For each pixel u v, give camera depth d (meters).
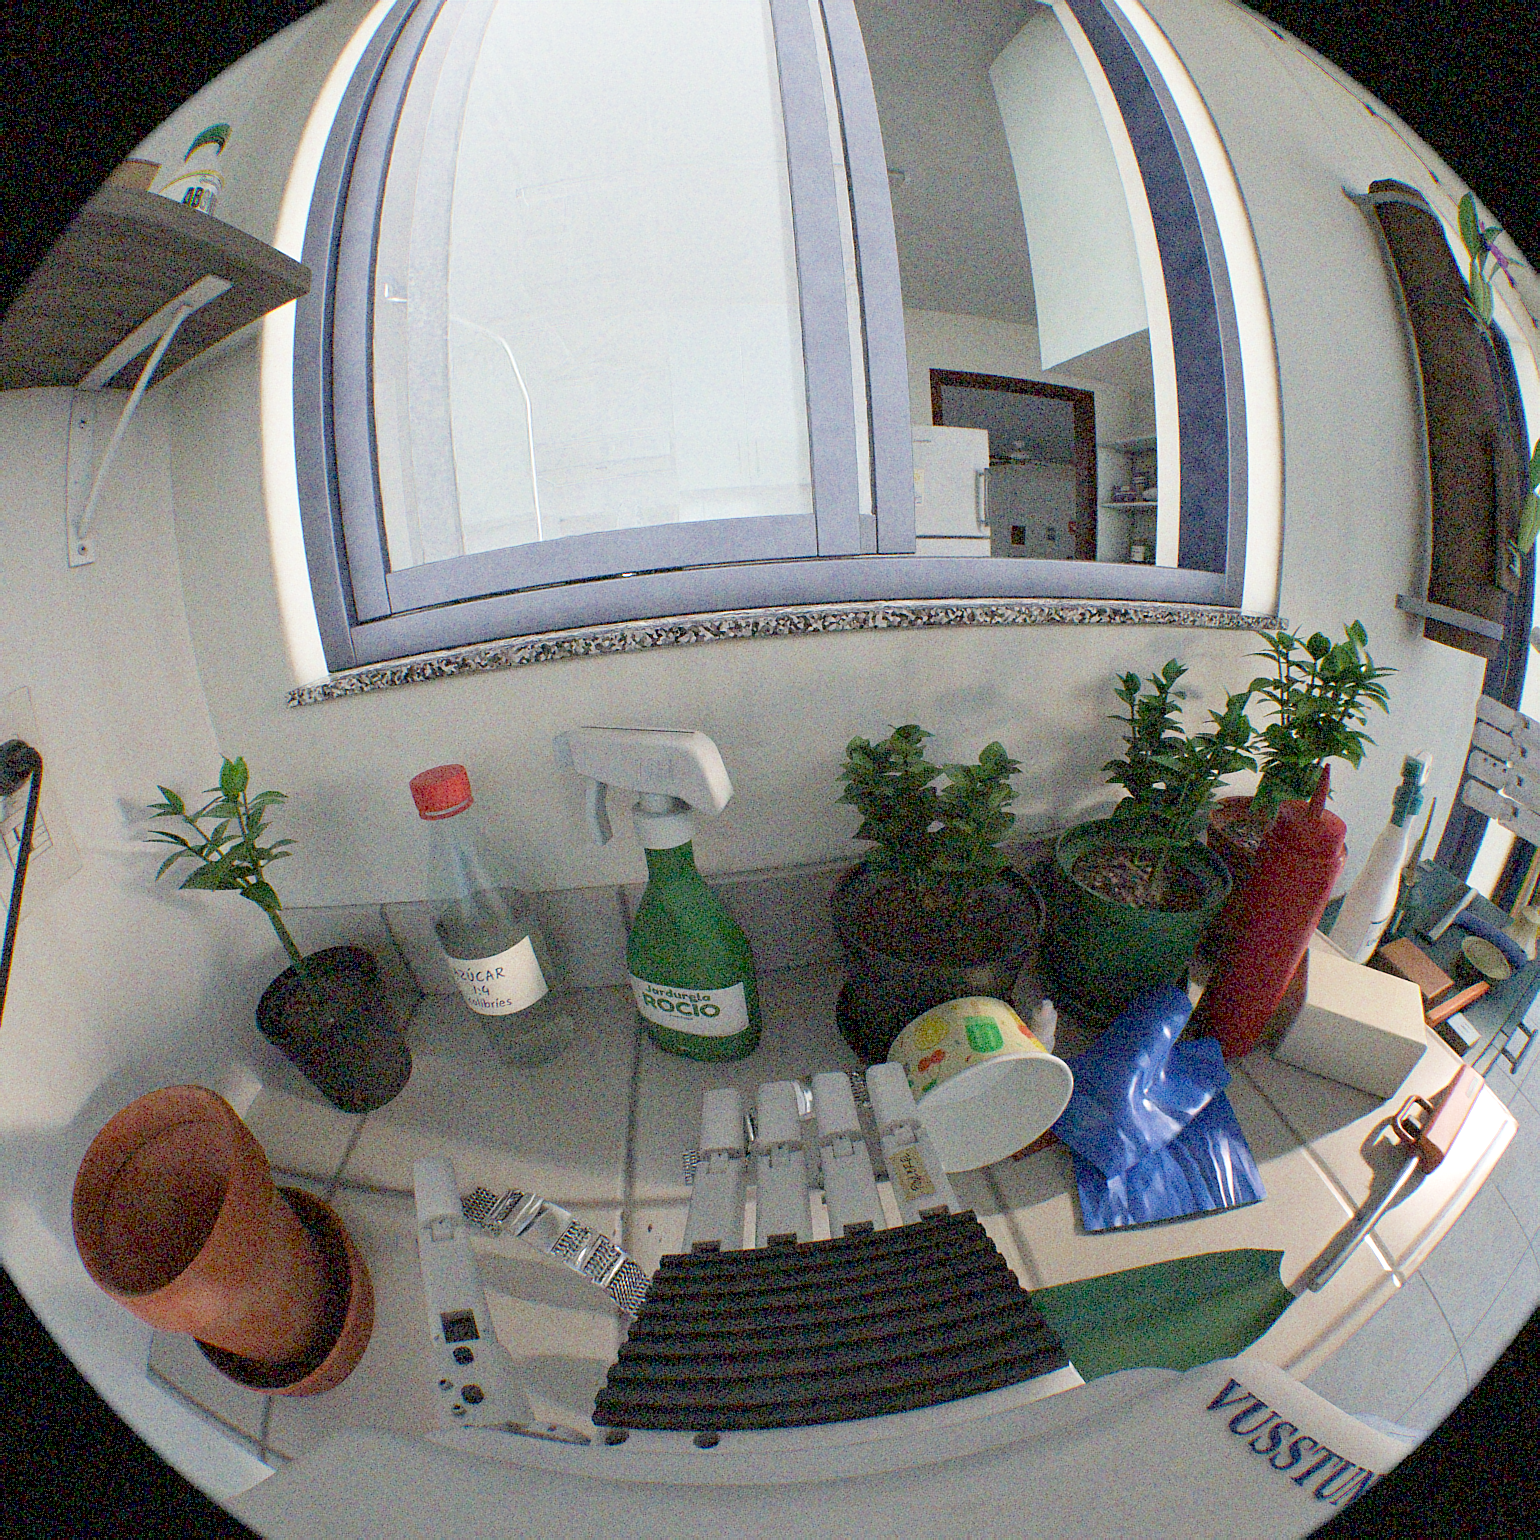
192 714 0.283
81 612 0.166
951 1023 0.266
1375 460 0.325
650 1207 0.256
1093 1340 0.157
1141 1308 0.159
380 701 0.326
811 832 0.406
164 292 0.095
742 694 0.359
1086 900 0.320
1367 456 0.323
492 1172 0.268
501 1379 0.061
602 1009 0.403
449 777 0.281
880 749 0.301
